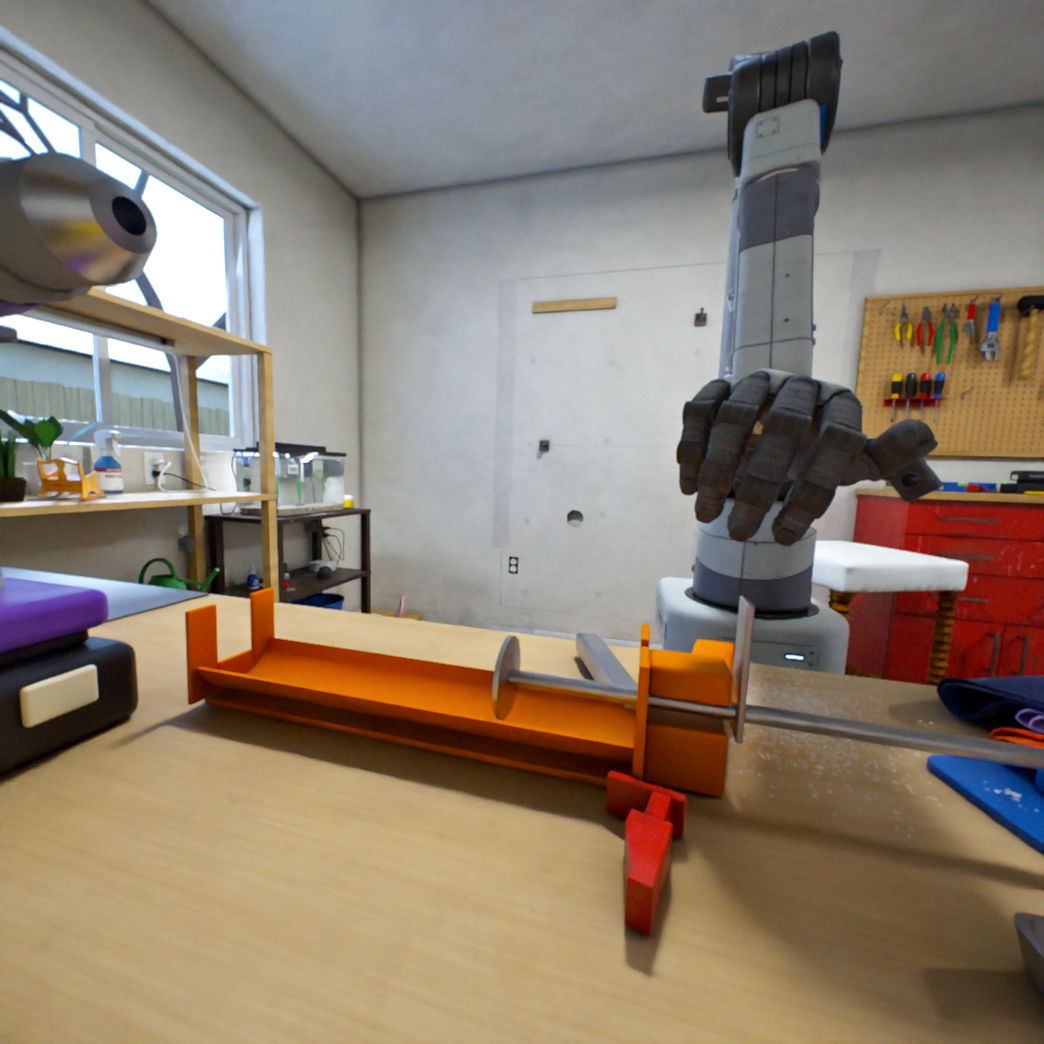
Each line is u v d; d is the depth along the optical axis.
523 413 2.521
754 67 0.476
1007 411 1.945
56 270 0.178
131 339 1.393
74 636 0.235
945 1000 0.125
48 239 0.167
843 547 1.602
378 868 0.161
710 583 0.617
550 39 1.631
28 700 0.201
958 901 0.155
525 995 0.123
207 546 1.874
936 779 0.219
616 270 2.321
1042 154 1.850
